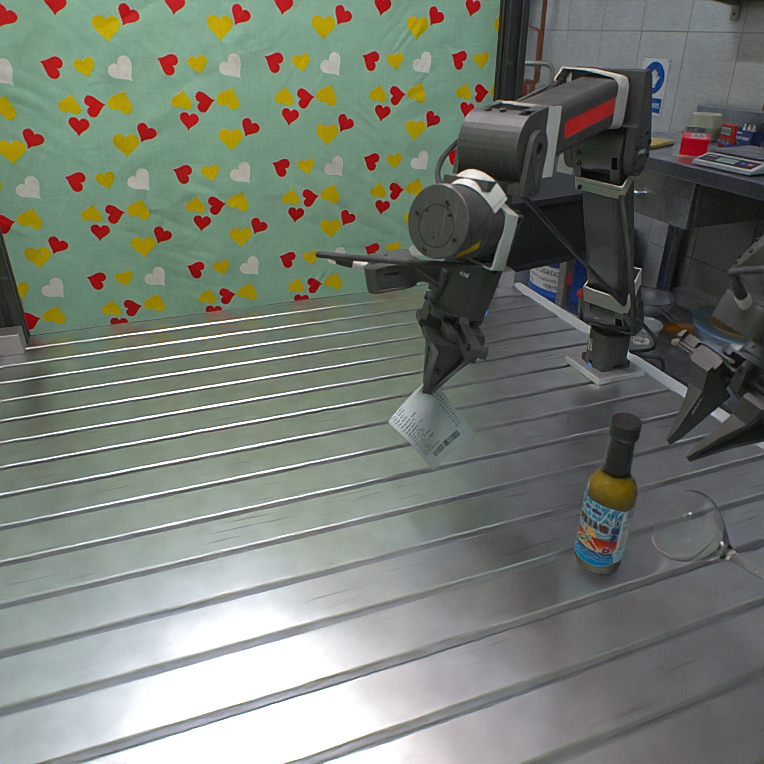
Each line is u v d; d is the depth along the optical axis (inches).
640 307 37.07
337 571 25.85
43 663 21.60
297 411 36.06
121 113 40.77
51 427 34.52
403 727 19.88
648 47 101.24
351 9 42.64
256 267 48.40
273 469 31.32
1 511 28.46
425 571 25.44
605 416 35.67
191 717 19.95
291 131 44.86
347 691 20.78
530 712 20.13
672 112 99.30
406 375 40.25
